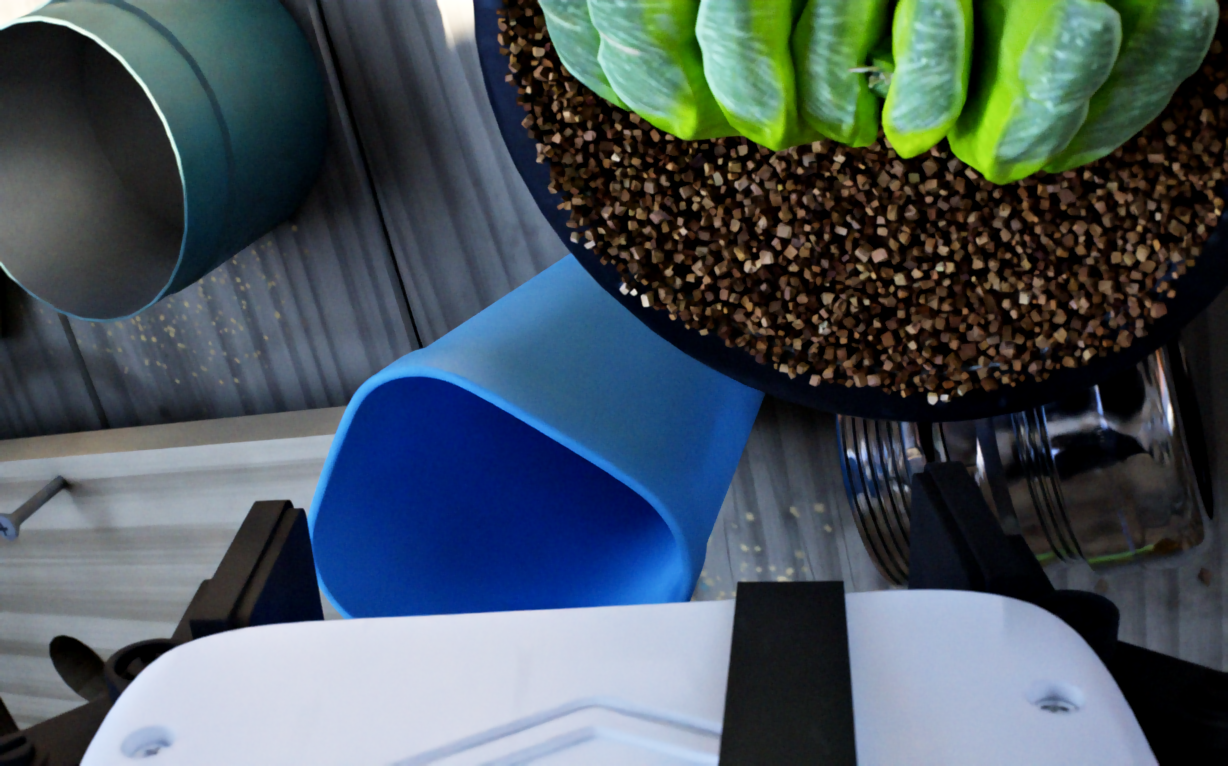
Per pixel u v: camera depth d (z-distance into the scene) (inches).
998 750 4.33
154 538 14.06
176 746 4.66
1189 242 6.07
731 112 5.84
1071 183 6.36
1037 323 6.64
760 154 6.84
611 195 7.17
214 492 13.34
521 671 4.99
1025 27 5.11
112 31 10.53
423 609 10.04
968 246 6.61
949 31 5.27
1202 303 6.15
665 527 11.06
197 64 10.92
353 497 9.82
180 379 14.86
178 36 10.90
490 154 12.12
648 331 9.72
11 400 16.25
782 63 5.62
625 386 9.03
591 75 6.43
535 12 6.90
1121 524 8.92
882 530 9.80
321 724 4.73
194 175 10.83
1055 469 8.96
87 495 14.18
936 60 5.32
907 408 7.01
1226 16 5.57
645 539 11.05
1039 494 9.17
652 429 8.79
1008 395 6.76
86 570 14.83
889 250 6.81
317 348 13.90
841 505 12.49
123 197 13.56
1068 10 4.93
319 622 5.45
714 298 7.15
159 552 14.13
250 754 4.58
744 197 6.96
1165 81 5.22
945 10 5.24
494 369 8.53
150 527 14.00
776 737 4.24
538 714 4.71
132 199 13.63
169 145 13.20
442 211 12.58
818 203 6.76
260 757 4.55
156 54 10.68
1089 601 6.31
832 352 7.06
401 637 5.30
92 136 13.44
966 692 4.67
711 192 6.98
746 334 7.21
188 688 5.04
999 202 6.56
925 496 7.48
